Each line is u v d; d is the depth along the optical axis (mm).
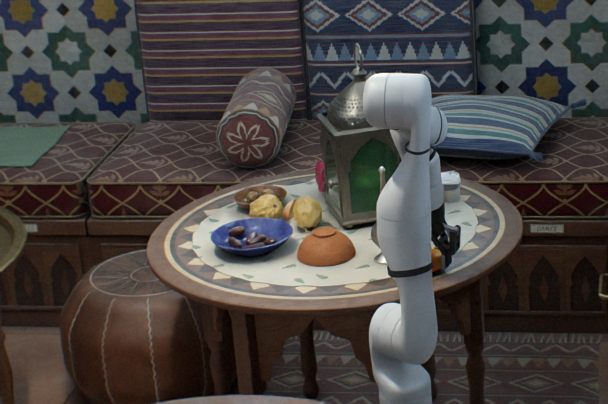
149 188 3976
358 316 3031
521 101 4042
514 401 3612
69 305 3652
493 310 3957
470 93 4334
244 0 4335
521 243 3885
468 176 3867
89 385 3595
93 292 3603
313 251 3061
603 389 3656
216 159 4077
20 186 4029
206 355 3573
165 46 4405
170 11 4368
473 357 3299
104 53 4566
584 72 4378
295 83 4391
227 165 4029
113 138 4328
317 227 3262
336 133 3158
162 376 3540
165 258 3150
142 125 4440
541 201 3833
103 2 4511
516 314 3949
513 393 3650
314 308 2883
